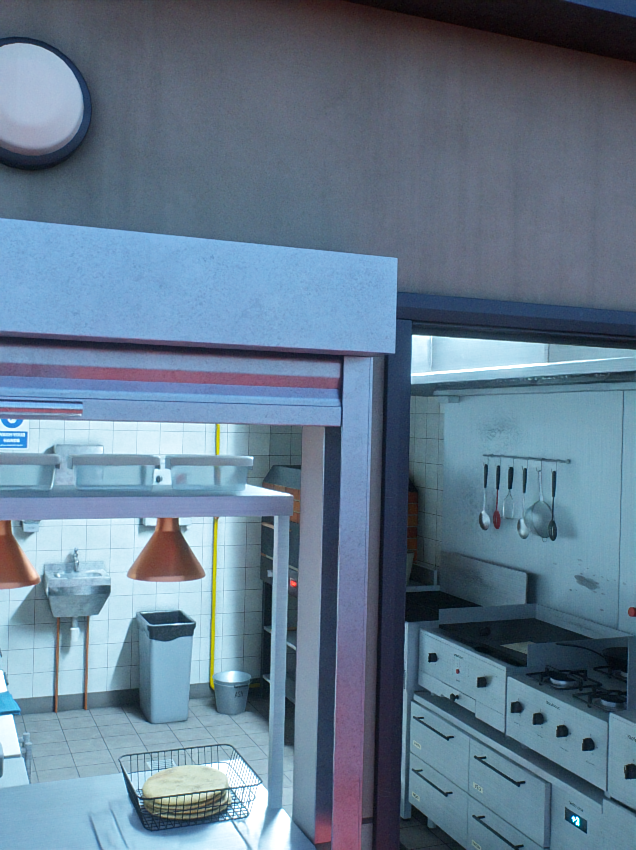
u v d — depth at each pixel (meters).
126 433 5.821
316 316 1.457
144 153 1.525
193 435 5.983
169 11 1.538
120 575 5.814
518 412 4.666
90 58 1.491
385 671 1.683
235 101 1.583
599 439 4.084
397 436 1.688
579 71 1.851
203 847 1.608
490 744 3.611
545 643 3.629
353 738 1.581
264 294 1.424
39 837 1.631
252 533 6.139
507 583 4.606
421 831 4.128
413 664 4.223
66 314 1.313
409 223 1.710
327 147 1.647
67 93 1.411
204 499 1.697
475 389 4.862
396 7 1.676
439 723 3.954
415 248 1.715
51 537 5.654
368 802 1.688
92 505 1.621
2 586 1.630
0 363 1.372
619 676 3.568
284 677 1.780
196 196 1.558
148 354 1.454
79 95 1.429
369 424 1.587
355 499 1.578
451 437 5.277
